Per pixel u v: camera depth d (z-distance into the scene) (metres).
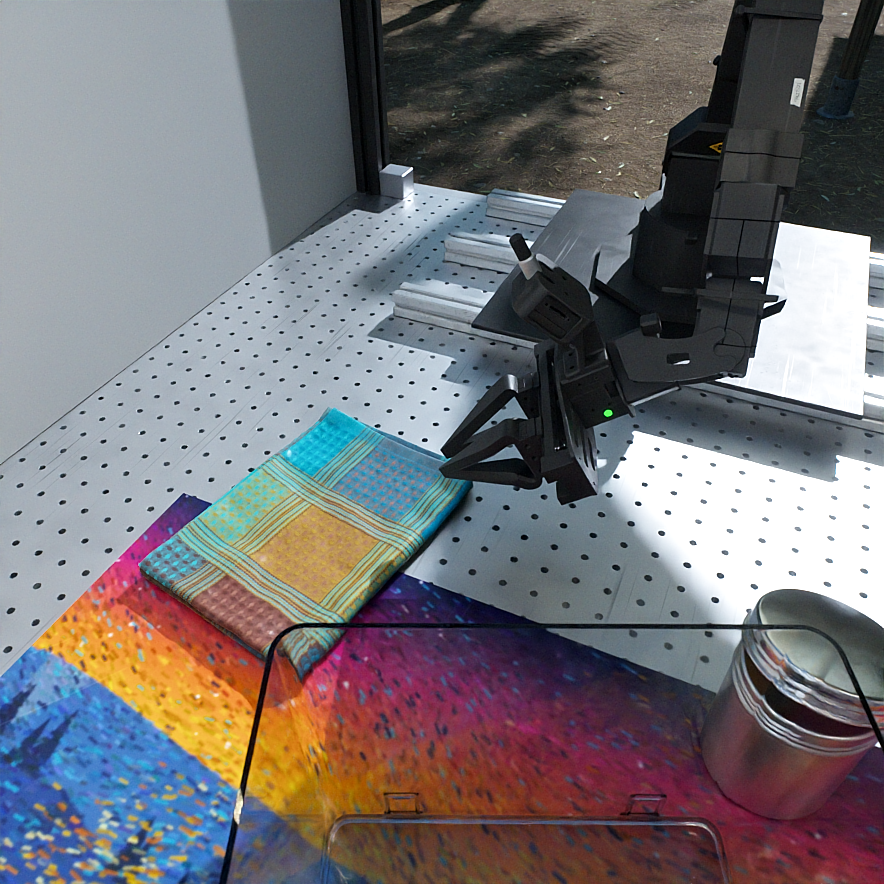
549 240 0.910
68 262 0.677
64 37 0.613
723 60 0.637
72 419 0.717
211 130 0.799
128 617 0.543
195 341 0.816
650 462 0.662
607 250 0.870
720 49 4.350
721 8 5.155
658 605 0.547
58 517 0.620
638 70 4.051
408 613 0.543
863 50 3.260
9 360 0.648
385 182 1.087
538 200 1.018
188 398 0.740
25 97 0.596
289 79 0.898
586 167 3.023
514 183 2.909
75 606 0.550
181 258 0.810
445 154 3.153
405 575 0.569
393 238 0.998
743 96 0.466
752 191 0.435
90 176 0.673
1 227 0.608
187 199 0.794
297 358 0.790
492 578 0.567
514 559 0.585
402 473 0.633
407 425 0.704
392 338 0.816
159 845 0.425
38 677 0.506
